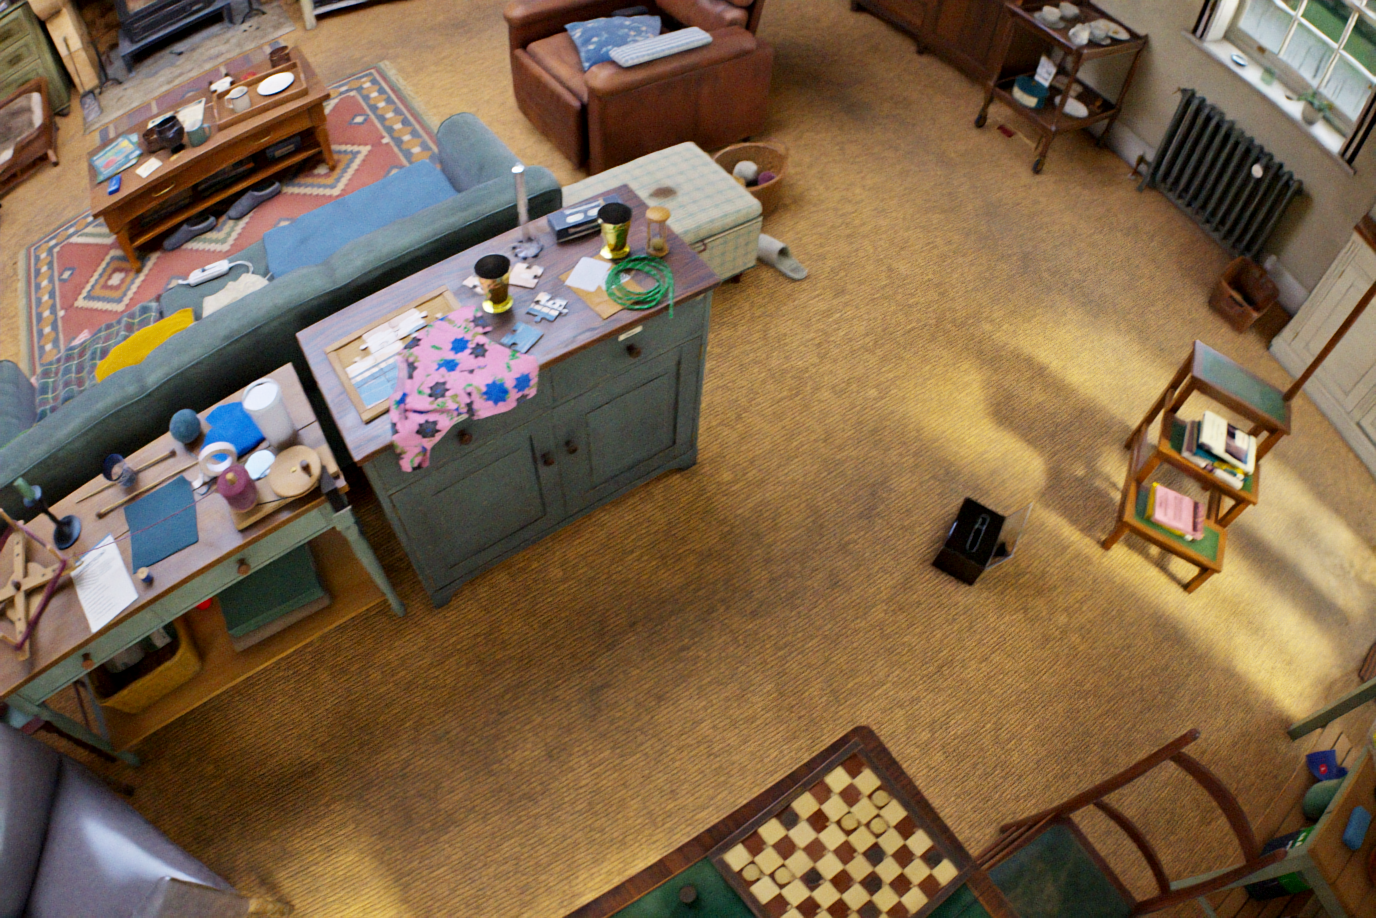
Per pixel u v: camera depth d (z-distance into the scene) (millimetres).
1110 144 3871
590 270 2000
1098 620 2521
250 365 1967
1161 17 3149
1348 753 2066
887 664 2427
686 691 2362
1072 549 2648
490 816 2146
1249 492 2325
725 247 2872
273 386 1701
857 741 1571
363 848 2065
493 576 2506
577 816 2164
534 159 3484
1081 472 2806
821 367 2964
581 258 2026
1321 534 2734
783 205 3393
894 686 2393
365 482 2642
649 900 1416
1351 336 2768
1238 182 3154
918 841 1478
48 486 1738
